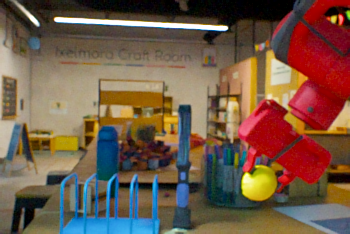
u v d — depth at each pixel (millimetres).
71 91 11295
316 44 621
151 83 11612
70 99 11295
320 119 703
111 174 1475
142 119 7238
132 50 11516
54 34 11199
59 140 10861
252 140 704
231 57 11937
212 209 1339
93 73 11372
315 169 769
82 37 10057
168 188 1674
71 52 11274
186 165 1124
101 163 1472
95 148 3218
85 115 11362
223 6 7314
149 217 1225
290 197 1550
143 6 7144
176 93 11722
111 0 7029
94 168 2174
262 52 12071
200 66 11809
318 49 620
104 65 11411
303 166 758
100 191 1283
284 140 728
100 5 7015
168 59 11669
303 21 583
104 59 11408
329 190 1703
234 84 10342
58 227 1104
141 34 11634
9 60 8999
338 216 1278
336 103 701
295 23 600
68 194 1520
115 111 11480
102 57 11399
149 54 11588
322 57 620
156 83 11633
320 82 647
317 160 767
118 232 1013
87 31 11414
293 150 739
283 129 717
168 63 11672
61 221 975
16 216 2634
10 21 9022
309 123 716
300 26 598
